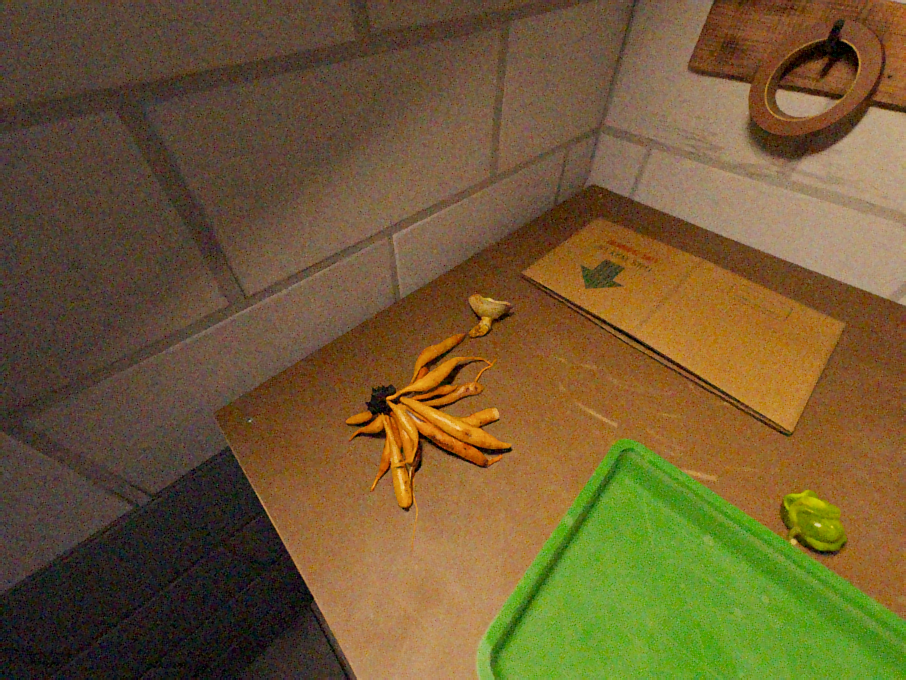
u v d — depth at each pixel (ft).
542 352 1.620
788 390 1.427
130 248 1.034
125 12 0.809
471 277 1.950
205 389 1.433
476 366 1.575
